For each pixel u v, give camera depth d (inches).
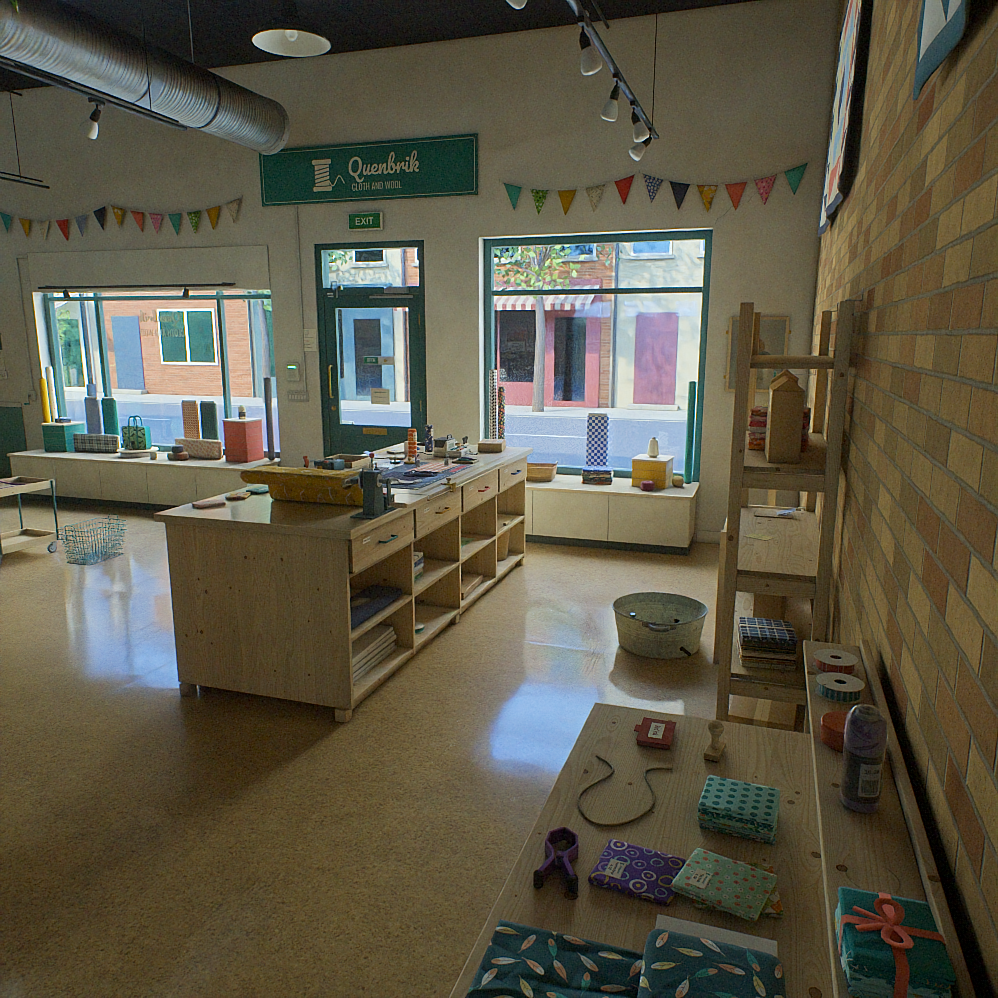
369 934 94.58
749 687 116.30
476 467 203.42
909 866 40.79
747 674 117.28
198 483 311.12
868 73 118.56
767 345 255.06
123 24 258.24
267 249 305.67
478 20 252.81
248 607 148.65
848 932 33.89
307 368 310.27
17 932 95.33
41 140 329.56
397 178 283.53
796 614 142.59
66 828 115.05
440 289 286.93
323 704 147.34
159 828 114.88
